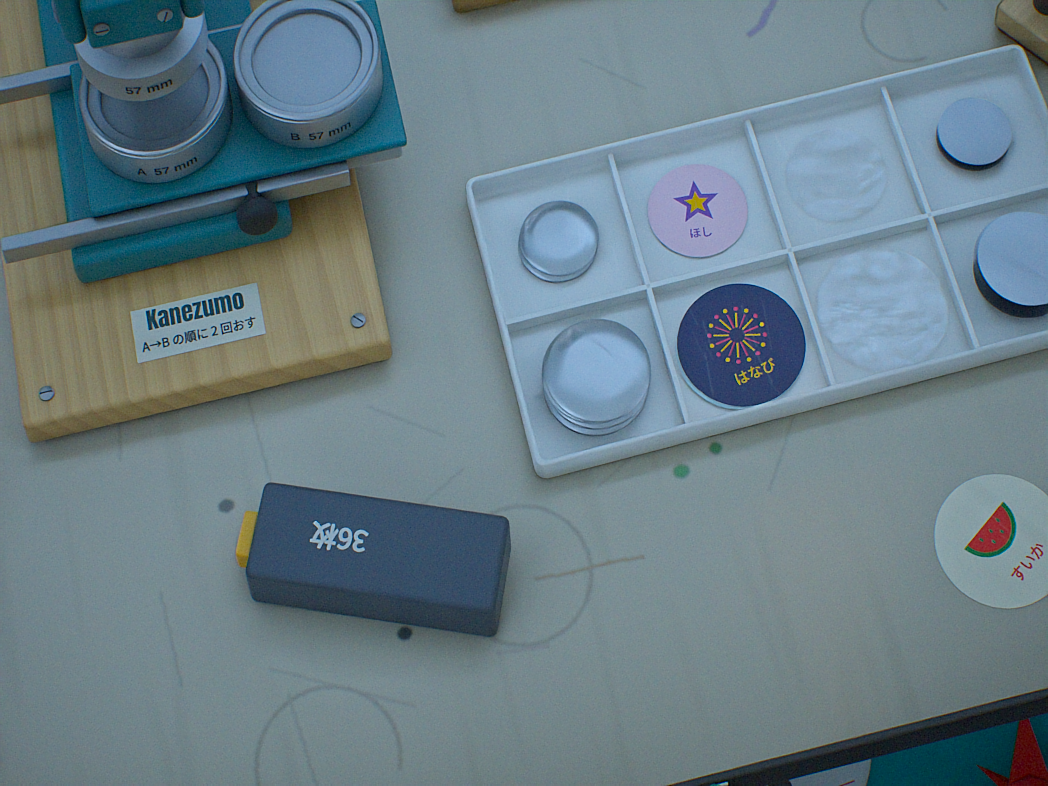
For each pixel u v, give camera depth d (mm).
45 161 1358
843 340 1309
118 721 1222
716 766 1200
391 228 1356
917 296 1321
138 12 1196
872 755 1218
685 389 1298
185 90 1304
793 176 1360
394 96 1321
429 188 1368
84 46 1245
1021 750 1790
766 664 1225
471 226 1355
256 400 1307
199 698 1226
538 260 1329
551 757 1205
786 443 1284
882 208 1348
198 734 1217
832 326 1313
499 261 1340
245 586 1255
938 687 1216
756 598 1242
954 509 1262
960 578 1243
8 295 1318
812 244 1329
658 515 1267
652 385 1300
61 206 1343
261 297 1311
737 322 1314
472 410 1300
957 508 1262
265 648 1238
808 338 1310
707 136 1372
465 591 1216
